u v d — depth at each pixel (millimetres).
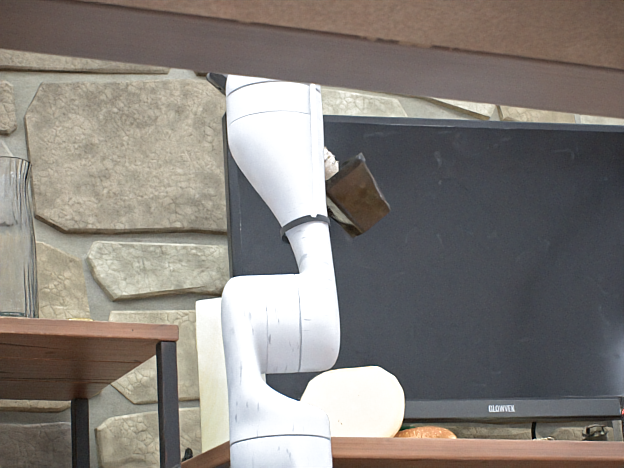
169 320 2460
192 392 2440
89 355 2068
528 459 2121
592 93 524
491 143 2469
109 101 2508
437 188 2427
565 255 2448
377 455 2032
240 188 2349
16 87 2467
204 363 2180
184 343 2458
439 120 2459
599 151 2512
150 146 2513
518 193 2457
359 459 2032
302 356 1568
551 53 490
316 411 1548
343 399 2108
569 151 2499
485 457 2094
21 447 2306
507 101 526
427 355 2350
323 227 1601
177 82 2563
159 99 2542
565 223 2463
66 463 2329
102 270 2427
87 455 2294
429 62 491
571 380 2395
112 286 2427
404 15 458
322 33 467
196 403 2447
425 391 2334
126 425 2378
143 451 2376
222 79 1984
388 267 2372
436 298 2377
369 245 2374
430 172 2431
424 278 2381
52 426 2335
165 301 2471
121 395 2402
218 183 2543
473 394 2351
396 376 2329
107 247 2441
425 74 500
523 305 2409
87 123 2481
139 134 2511
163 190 2502
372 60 487
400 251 2384
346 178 1991
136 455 2370
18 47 463
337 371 2117
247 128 1617
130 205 2473
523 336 2395
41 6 438
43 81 2487
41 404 2335
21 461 2302
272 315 1555
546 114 2844
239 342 1547
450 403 2337
